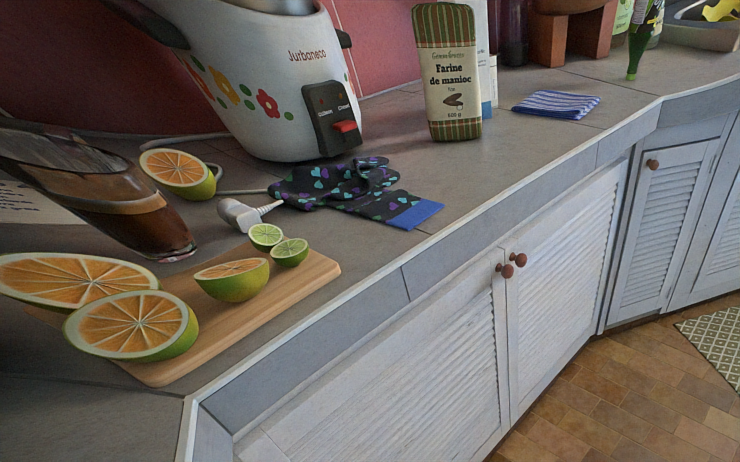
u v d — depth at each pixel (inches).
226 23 23.29
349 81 28.03
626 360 65.28
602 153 32.57
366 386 26.16
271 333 16.74
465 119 29.42
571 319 53.10
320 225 22.65
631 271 58.04
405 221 22.26
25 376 15.49
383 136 32.28
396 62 41.13
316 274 18.49
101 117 29.35
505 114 35.04
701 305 73.76
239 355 15.95
